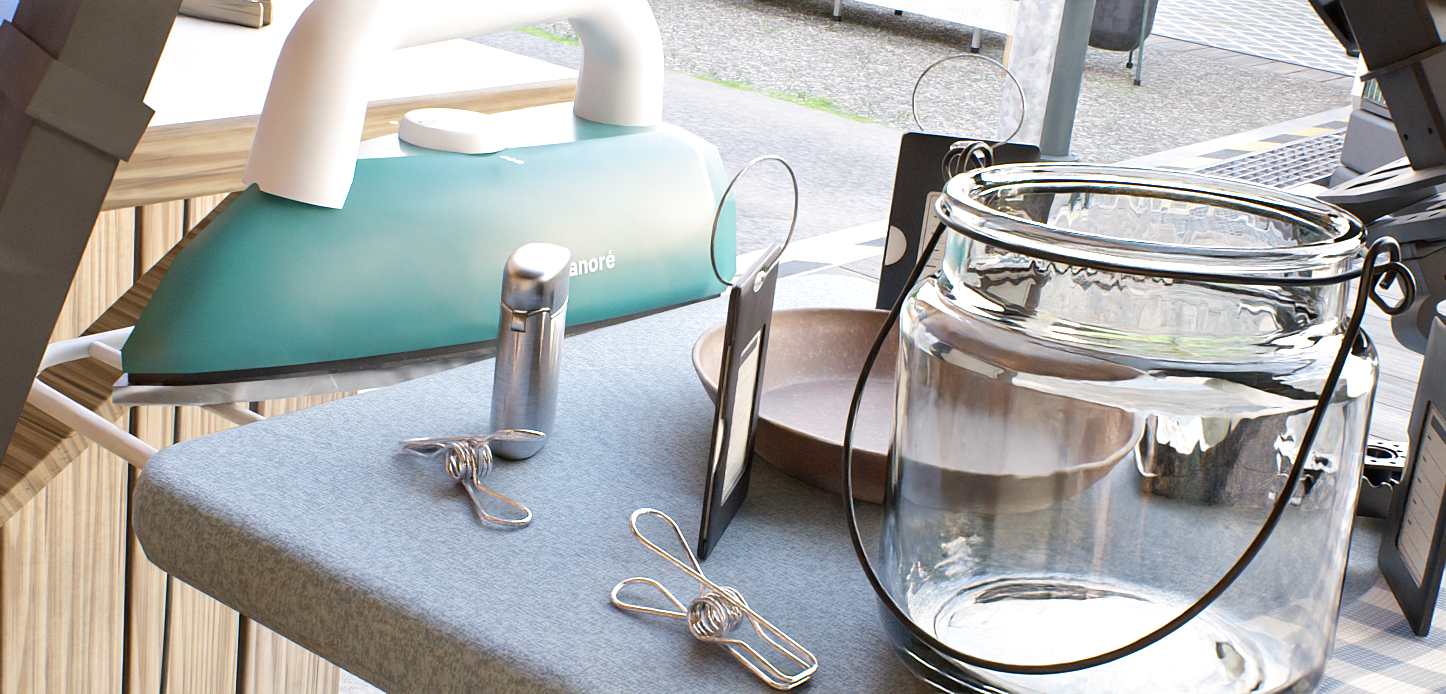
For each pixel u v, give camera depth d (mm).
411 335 707
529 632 497
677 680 482
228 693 1783
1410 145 618
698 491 597
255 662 1799
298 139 673
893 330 710
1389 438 3520
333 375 688
